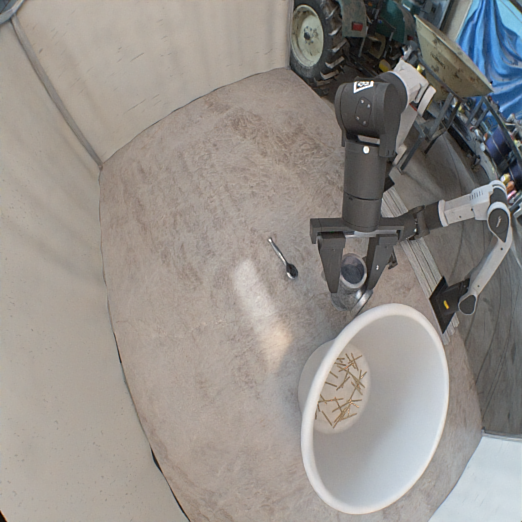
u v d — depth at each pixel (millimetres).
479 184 1829
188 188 655
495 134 1848
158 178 674
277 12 638
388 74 187
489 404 921
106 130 633
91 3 231
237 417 451
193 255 583
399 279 558
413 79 217
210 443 425
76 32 263
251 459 413
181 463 399
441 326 479
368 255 290
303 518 345
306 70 1940
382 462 252
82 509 107
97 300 482
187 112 789
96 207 627
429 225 403
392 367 373
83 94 447
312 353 483
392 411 335
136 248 590
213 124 753
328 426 437
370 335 390
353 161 211
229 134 731
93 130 584
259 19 639
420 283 548
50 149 346
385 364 399
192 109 794
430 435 204
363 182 212
